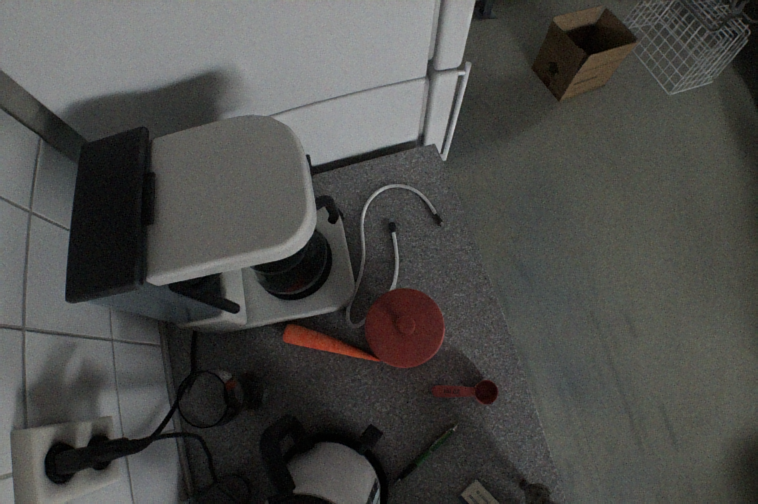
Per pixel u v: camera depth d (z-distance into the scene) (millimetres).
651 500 1206
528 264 1565
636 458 1268
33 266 359
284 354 593
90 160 341
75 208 322
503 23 2086
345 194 689
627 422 1320
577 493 1238
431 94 619
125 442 352
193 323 487
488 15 2101
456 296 620
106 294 295
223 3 352
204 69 425
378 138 696
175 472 501
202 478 524
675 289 1501
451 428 541
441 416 554
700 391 1341
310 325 609
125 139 347
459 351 589
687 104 1870
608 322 1466
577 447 1299
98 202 323
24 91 400
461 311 611
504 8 2138
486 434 542
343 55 478
